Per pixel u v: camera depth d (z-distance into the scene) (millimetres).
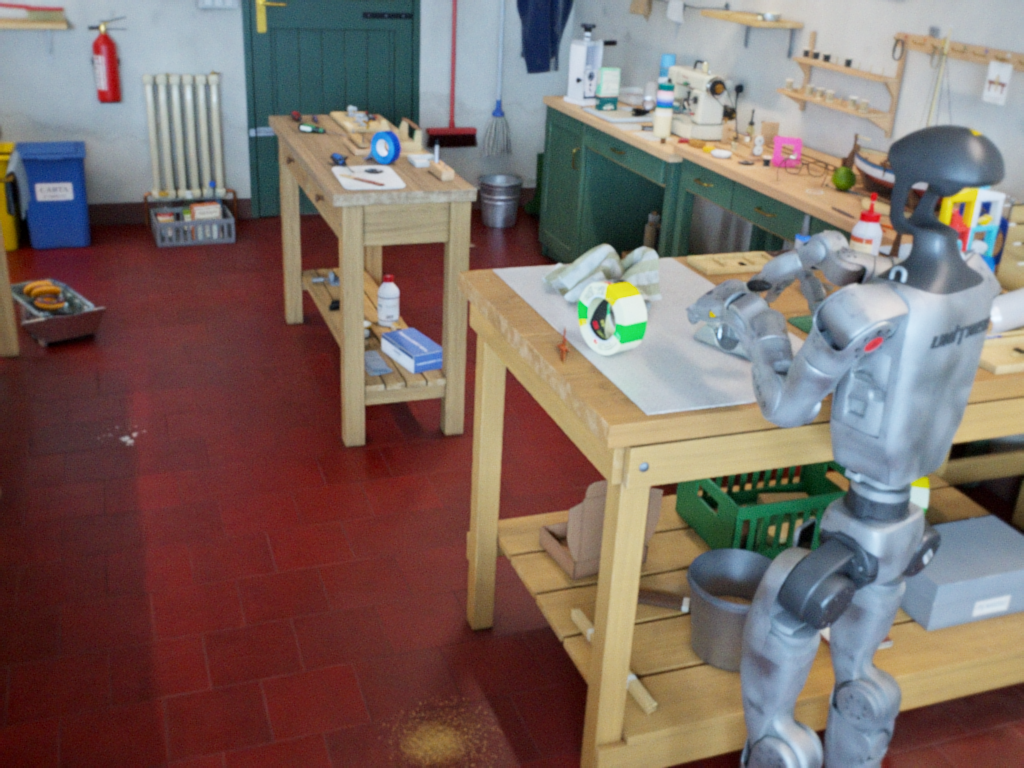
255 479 3132
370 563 2764
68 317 3938
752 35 4253
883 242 2893
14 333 3825
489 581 2488
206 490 3060
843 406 1490
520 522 2508
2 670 2319
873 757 1851
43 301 4068
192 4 5148
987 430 1873
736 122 4363
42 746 2121
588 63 4877
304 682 2333
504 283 2169
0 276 3734
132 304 4396
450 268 3225
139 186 5393
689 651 2098
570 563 2297
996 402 1853
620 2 5288
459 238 3196
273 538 2849
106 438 3318
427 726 2227
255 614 2544
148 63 5184
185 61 5237
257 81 5391
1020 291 2027
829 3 3790
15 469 3115
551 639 2513
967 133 1354
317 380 3796
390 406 3630
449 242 3201
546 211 5173
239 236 5343
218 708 2245
